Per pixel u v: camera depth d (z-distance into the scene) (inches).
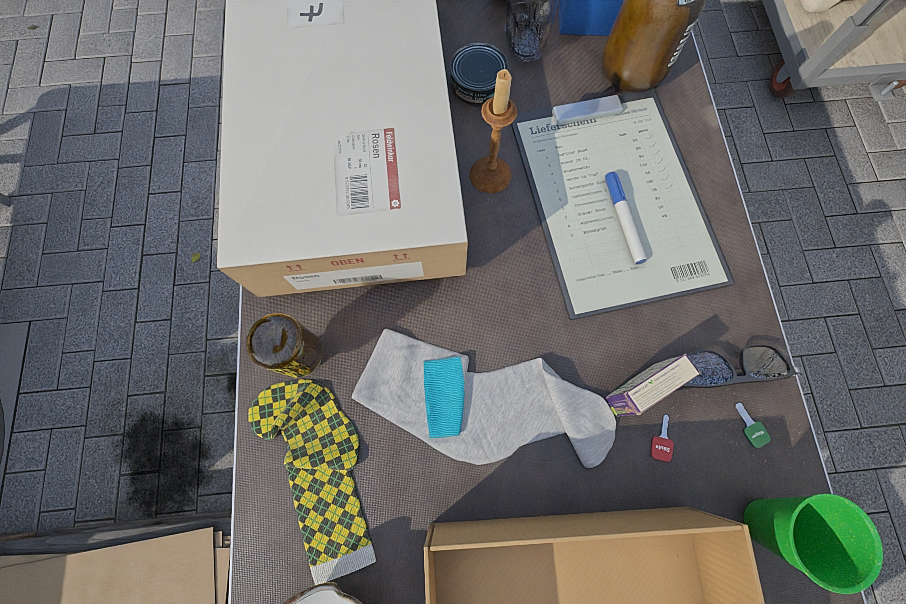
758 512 19.64
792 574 20.22
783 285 56.53
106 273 56.73
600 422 21.72
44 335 54.56
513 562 20.21
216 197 59.65
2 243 57.90
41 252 57.68
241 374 22.67
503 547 20.37
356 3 22.77
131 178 60.51
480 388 22.39
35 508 49.24
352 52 21.92
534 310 23.60
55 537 43.28
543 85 27.52
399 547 20.52
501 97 19.45
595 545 20.40
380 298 23.78
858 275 56.70
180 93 64.37
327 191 19.83
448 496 21.11
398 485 21.24
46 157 61.37
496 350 23.01
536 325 23.37
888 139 62.15
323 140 20.55
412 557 20.40
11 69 65.58
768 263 57.10
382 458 21.57
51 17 68.21
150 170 61.03
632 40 24.05
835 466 50.60
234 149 20.42
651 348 23.04
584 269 24.03
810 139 62.18
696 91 27.40
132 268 56.93
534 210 25.19
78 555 42.07
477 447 21.62
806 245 57.82
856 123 62.99
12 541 43.21
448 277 24.10
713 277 23.91
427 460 21.55
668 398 22.35
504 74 18.60
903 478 50.08
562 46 28.33
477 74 26.34
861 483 49.96
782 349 23.03
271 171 20.11
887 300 55.75
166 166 61.12
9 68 65.46
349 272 21.06
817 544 18.97
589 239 24.51
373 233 19.28
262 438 21.82
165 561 41.93
